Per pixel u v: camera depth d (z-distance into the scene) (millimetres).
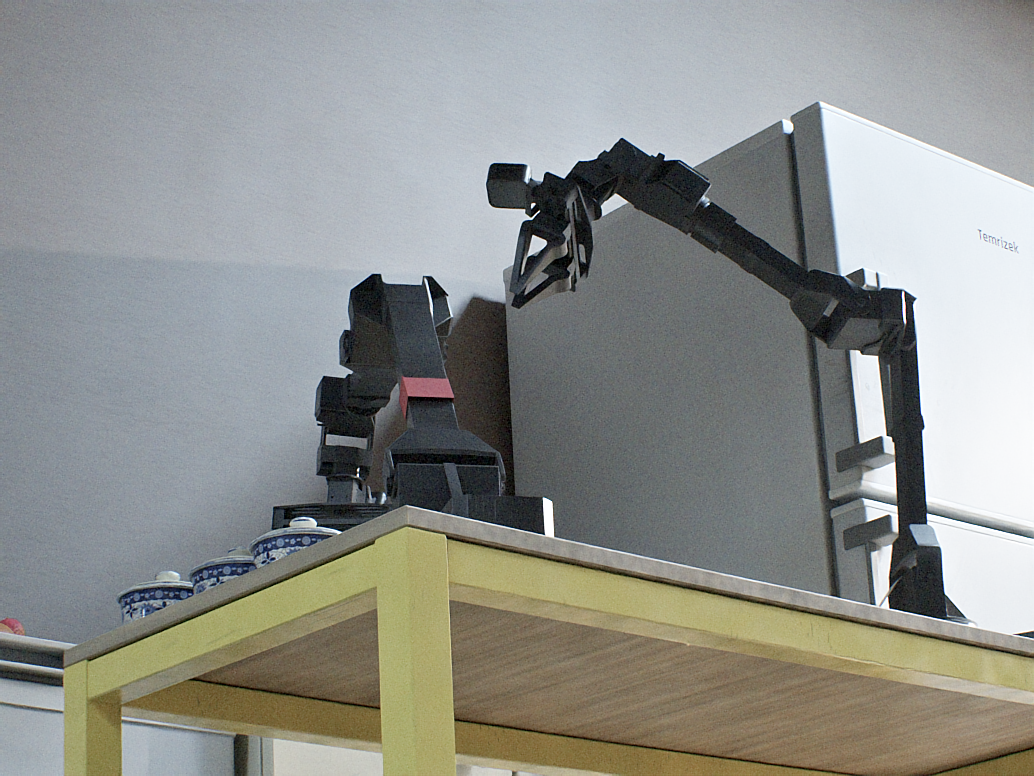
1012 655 2104
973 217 3229
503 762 2258
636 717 2264
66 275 3076
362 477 2587
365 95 3530
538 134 3749
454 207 3578
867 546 2853
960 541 2985
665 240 3266
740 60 4150
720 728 2330
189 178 3261
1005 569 3030
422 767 1606
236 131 3343
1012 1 4823
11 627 2413
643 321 3269
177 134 3271
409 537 1662
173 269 3195
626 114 3903
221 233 3268
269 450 3207
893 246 3085
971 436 3069
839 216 3028
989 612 2980
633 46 3970
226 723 2054
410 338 2190
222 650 1821
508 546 1724
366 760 2323
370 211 3464
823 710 2282
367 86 3538
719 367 3130
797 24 4296
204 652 1833
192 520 3088
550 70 3815
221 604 1829
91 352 3064
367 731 2151
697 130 4011
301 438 3249
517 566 1726
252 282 3278
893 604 2446
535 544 1742
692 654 2046
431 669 1638
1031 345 3226
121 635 1930
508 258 3619
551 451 3371
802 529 2951
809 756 2486
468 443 2058
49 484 2960
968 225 3215
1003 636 2100
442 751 1622
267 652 1971
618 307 3317
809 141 3077
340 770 2299
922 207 3156
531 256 2511
